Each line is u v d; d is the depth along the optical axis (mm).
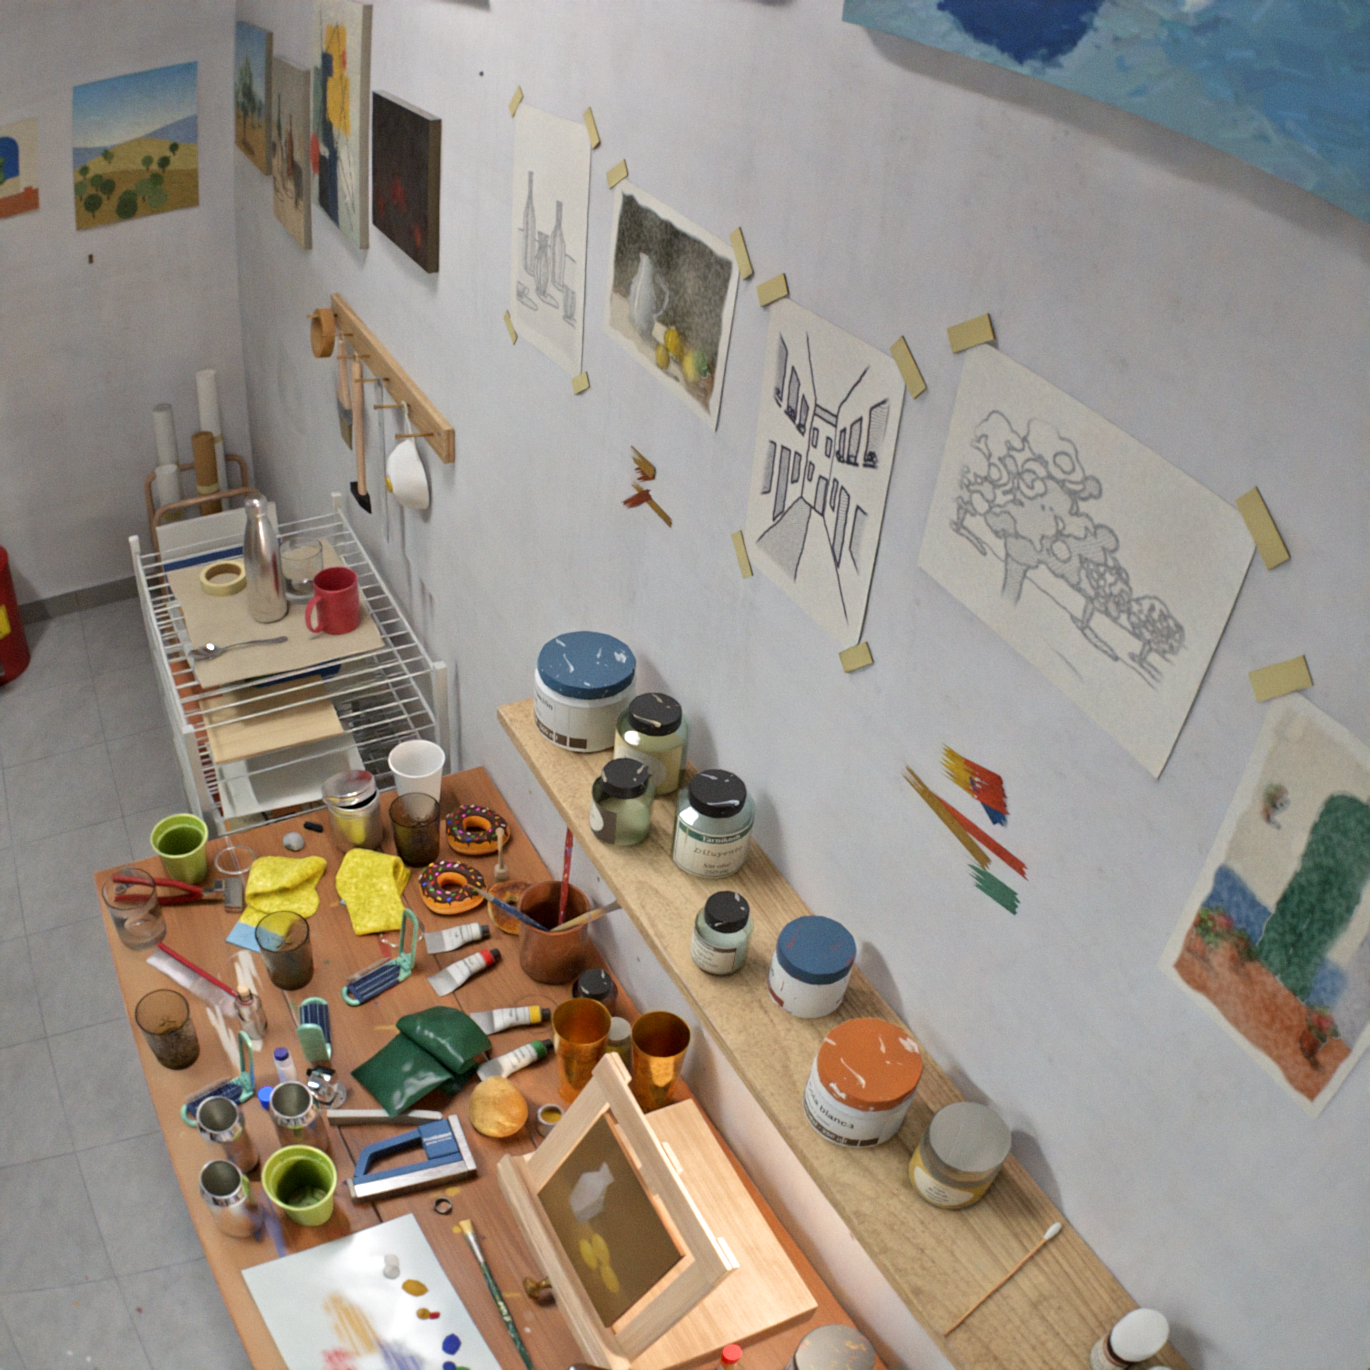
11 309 2956
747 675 1169
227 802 2119
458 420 1753
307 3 2064
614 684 1278
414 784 1875
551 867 1872
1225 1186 717
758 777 1200
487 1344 1242
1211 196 565
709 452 1128
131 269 3097
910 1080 919
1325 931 614
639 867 1192
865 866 1061
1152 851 740
